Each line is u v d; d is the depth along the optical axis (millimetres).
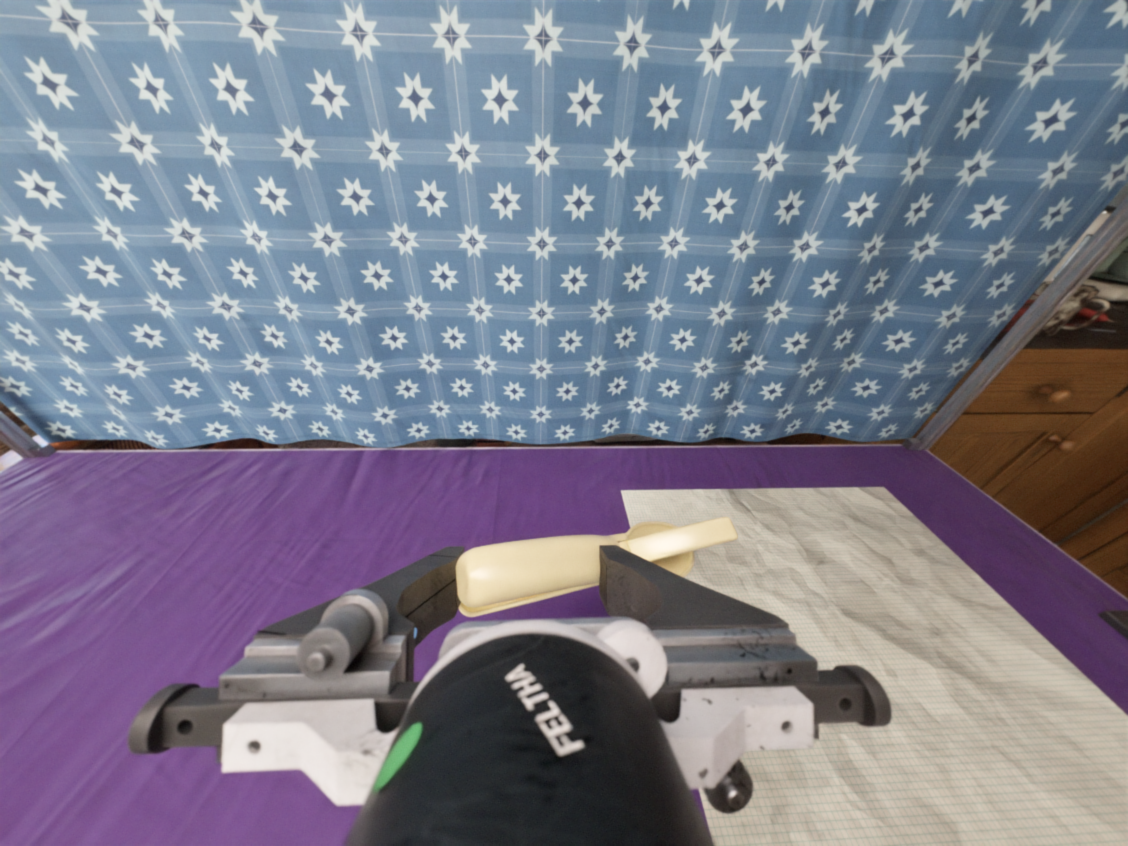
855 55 369
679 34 359
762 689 86
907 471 633
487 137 392
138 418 592
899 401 641
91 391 583
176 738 80
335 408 610
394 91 372
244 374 564
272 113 370
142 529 500
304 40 347
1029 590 458
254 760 75
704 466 631
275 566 460
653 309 542
